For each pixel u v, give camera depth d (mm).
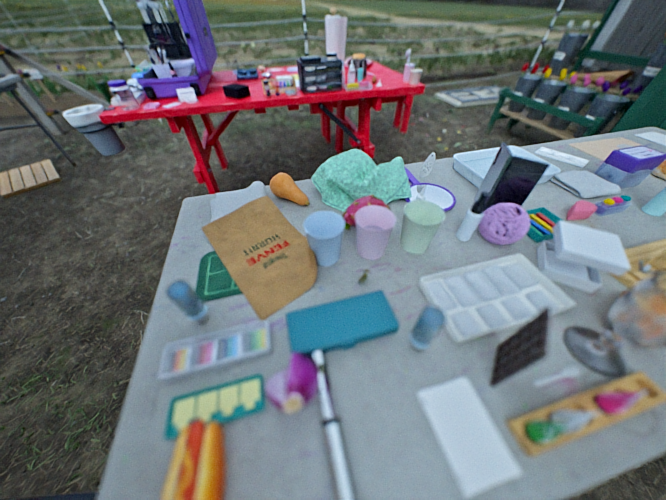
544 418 299
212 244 538
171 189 2081
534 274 459
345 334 369
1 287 1385
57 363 1084
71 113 1240
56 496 493
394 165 671
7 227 1761
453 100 3558
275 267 489
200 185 2117
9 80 1889
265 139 2794
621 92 1925
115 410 955
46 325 1215
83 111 1278
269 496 266
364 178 597
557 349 371
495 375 332
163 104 1308
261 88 1509
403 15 22550
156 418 318
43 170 2298
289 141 2743
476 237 546
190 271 492
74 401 979
